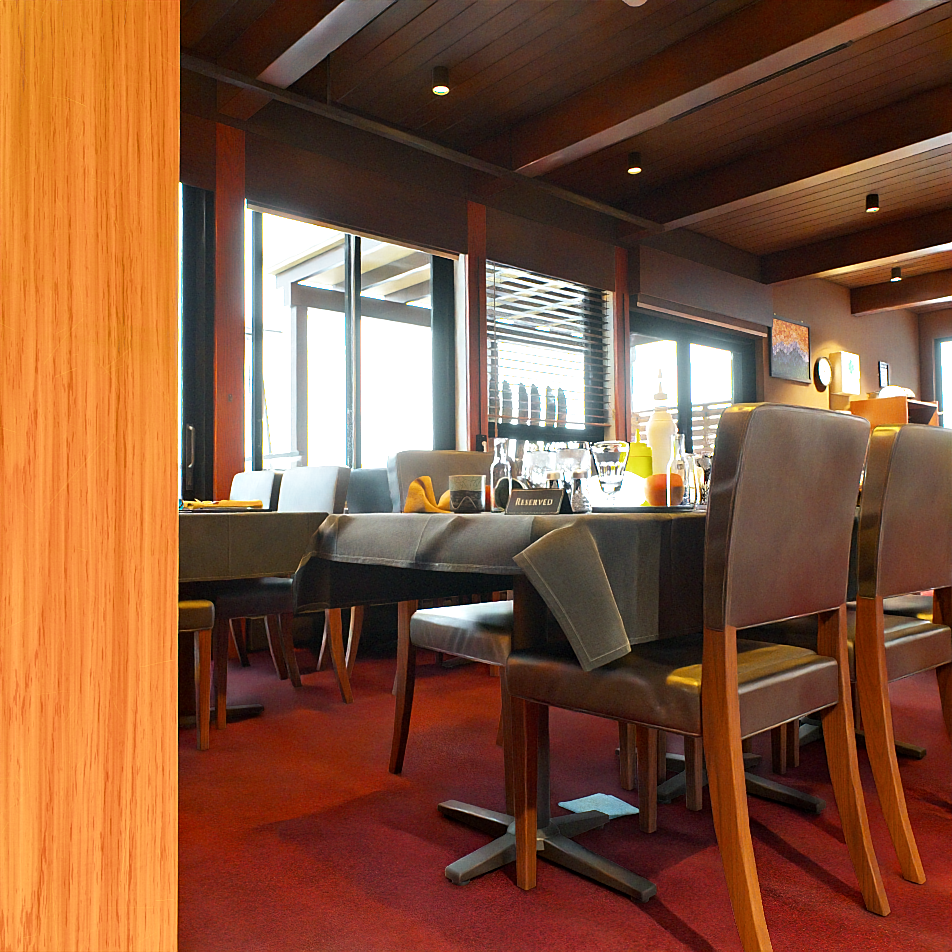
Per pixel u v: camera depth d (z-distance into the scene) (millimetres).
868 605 1717
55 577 525
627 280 6397
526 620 1798
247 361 6333
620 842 1860
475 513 1732
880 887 1530
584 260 6074
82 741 532
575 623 1314
